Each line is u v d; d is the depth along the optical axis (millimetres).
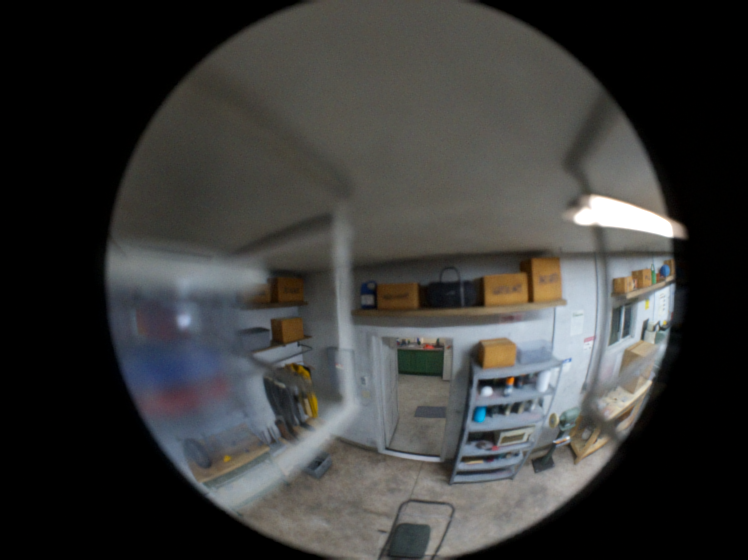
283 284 1900
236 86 72
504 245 1135
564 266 1292
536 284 1174
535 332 1384
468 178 398
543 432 1086
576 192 315
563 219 541
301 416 1535
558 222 588
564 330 1241
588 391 160
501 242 1053
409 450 1880
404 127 244
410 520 549
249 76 69
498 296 1307
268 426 1418
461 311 1359
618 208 217
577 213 356
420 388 3962
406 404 3288
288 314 2247
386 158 335
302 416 1547
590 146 112
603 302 180
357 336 2061
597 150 104
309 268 1999
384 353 2198
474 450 1108
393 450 1901
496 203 522
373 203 554
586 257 1161
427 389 3874
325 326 2232
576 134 126
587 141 113
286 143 210
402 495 981
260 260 1297
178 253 574
